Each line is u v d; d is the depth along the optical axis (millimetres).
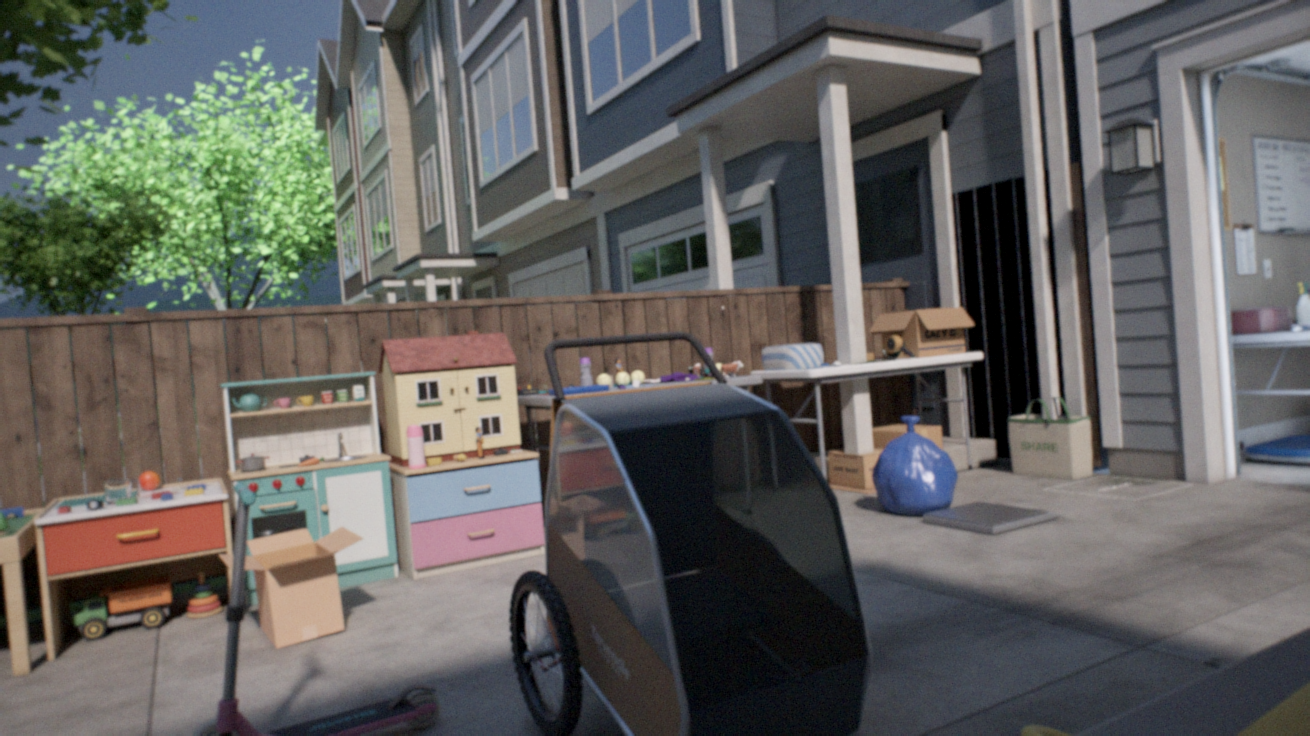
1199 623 2454
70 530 3004
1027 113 5023
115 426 3709
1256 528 3430
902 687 2170
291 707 2366
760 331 5408
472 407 3979
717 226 6129
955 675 2219
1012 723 1927
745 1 6972
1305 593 2625
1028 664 2252
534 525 3956
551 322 4714
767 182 7319
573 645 1901
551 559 2174
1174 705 355
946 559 3342
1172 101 4374
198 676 2683
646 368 5000
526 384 4635
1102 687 2076
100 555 3045
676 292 5097
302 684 2539
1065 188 4920
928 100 5786
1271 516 3603
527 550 3967
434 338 4032
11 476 3528
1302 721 141
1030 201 5053
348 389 3977
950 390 5763
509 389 4069
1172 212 4418
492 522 3858
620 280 9978
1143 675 2126
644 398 2091
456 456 3895
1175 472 4531
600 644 1944
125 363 3732
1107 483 4597
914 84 5500
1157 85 4448
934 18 5686
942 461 4145
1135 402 4689
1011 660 2288
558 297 4725
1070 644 2367
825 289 5660
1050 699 2033
